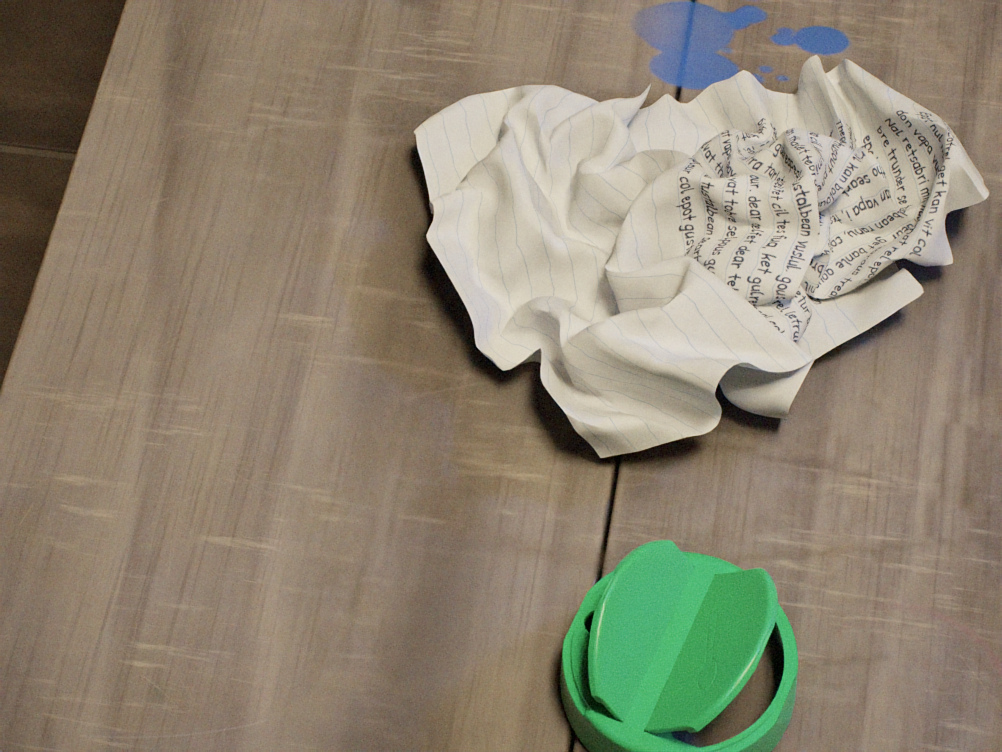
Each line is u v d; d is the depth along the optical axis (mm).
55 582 740
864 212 786
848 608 730
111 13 1863
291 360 780
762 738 690
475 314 766
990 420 763
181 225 809
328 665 723
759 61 841
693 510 748
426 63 844
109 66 846
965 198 775
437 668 722
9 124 1809
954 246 798
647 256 767
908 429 762
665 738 688
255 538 746
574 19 853
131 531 749
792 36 846
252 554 744
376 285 795
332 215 810
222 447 764
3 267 1740
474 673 721
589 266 779
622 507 749
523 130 809
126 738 712
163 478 758
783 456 758
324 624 731
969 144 820
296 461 761
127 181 819
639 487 753
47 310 793
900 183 797
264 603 735
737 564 738
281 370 778
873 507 748
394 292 794
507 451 761
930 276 792
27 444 766
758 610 685
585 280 781
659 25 850
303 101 836
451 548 743
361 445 763
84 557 744
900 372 773
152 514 752
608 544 743
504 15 855
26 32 1855
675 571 708
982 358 775
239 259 802
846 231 789
